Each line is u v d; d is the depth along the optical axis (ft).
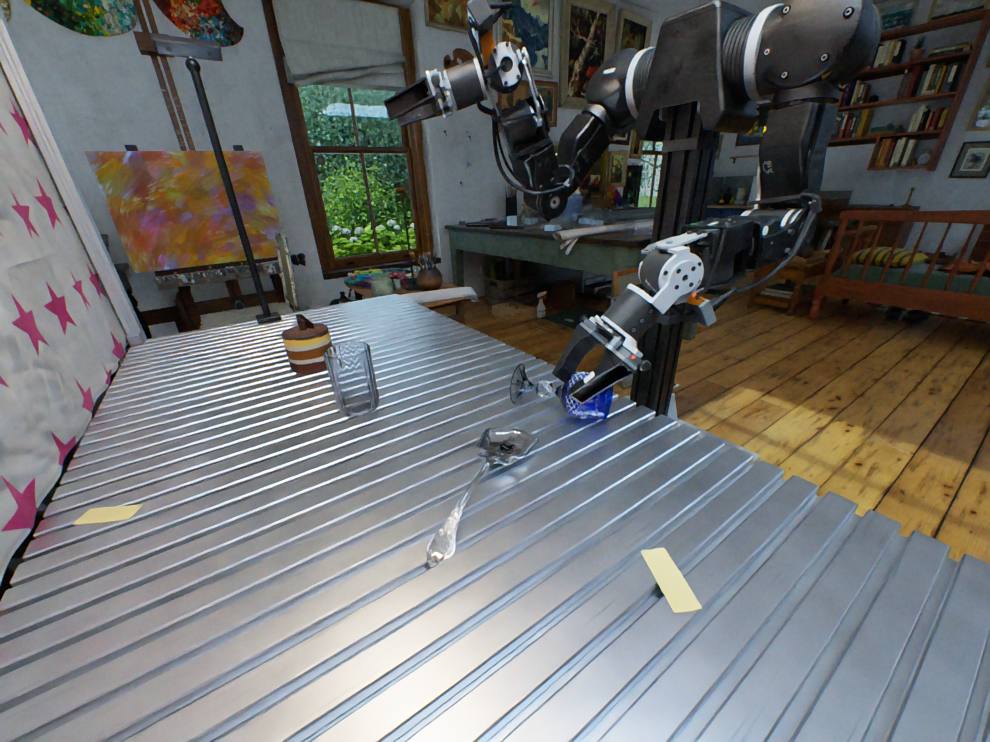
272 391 2.217
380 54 9.539
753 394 6.711
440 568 1.120
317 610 1.017
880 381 6.948
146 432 1.864
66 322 2.115
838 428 5.689
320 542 1.222
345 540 1.226
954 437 5.359
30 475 1.418
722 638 0.911
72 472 1.596
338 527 1.275
